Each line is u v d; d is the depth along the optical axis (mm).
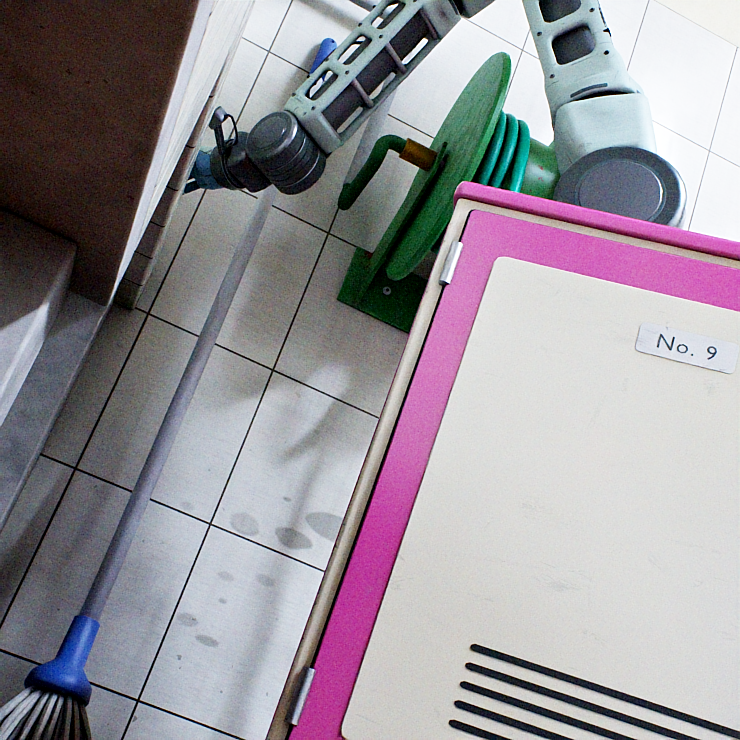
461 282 722
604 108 1116
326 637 629
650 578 627
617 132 1103
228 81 1693
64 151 611
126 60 510
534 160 1481
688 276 709
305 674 618
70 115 573
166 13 468
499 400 682
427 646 621
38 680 1100
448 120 1644
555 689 605
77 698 1112
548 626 620
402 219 1564
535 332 700
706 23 2074
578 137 1109
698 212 1933
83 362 1456
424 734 601
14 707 1085
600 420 670
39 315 696
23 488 1425
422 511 655
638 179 1052
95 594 1178
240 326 1588
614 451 661
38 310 696
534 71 1899
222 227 1622
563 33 1194
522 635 619
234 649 1457
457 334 705
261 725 1442
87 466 1460
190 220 1608
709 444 658
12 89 569
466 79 1846
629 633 615
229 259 1611
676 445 659
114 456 1475
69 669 1114
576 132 1111
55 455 1450
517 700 604
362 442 1601
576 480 655
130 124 560
